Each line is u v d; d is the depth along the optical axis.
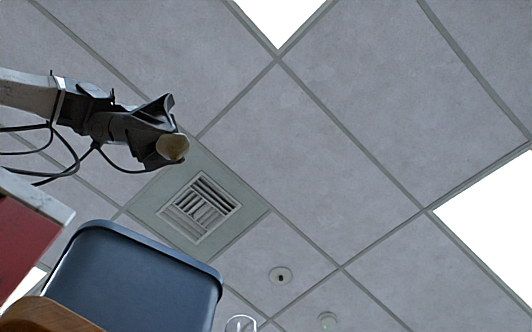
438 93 2.000
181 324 0.580
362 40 1.883
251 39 1.872
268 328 2.687
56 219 0.225
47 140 2.083
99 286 0.556
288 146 2.114
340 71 1.943
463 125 2.076
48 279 0.685
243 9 1.818
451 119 2.060
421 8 1.832
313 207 2.284
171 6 1.810
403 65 1.937
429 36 1.884
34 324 0.303
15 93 0.647
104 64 1.913
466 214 2.310
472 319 2.646
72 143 2.092
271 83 1.964
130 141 0.621
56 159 2.130
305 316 2.646
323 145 2.114
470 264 2.462
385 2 1.817
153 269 0.627
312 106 2.019
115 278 0.578
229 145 2.107
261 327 2.676
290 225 2.330
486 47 1.912
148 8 1.813
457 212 2.304
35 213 0.219
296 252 2.422
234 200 2.249
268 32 1.861
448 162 2.166
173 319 0.579
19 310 0.308
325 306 2.611
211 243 2.384
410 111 2.037
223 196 2.245
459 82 1.980
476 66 1.949
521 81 1.985
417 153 2.141
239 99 1.992
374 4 1.819
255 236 2.369
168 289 0.613
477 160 2.163
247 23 1.835
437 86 1.985
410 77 1.963
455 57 1.928
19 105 0.661
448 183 2.222
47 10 1.821
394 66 1.938
